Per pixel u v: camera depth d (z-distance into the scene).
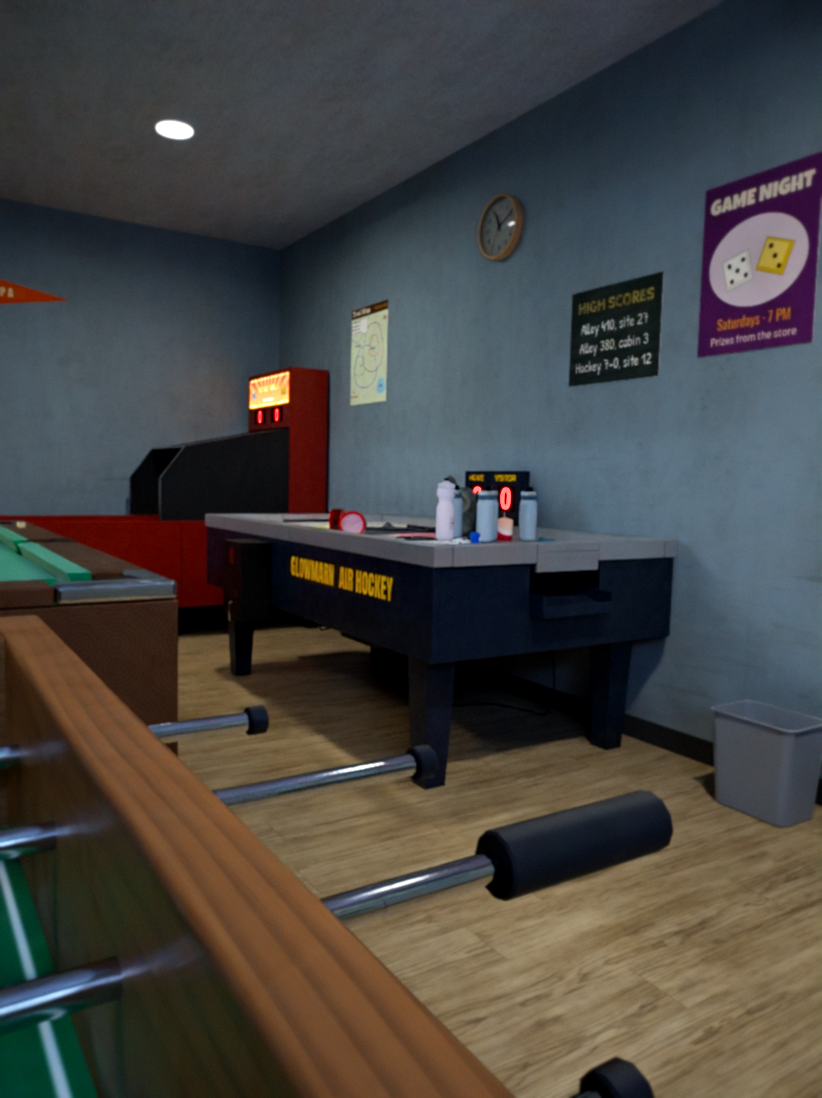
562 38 3.148
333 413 5.493
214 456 5.121
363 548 2.831
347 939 0.230
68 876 0.416
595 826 0.448
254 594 3.515
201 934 0.235
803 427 2.670
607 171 3.365
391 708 3.659
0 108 3.875
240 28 3.133
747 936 1.864
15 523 3.460
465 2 2.927
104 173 4.681
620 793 2.714
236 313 6.025
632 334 3.267
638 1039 1.508
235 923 0.237
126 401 5.659
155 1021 0.277
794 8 2.661
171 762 0.369
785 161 2.701
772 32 2.729
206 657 4.597
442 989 1.642
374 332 4.996
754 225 2.798
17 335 5.263
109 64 3.434
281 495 5.386
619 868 2.181
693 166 3.008
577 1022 1.551
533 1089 1.377
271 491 5.346
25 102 3.806
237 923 0.237
